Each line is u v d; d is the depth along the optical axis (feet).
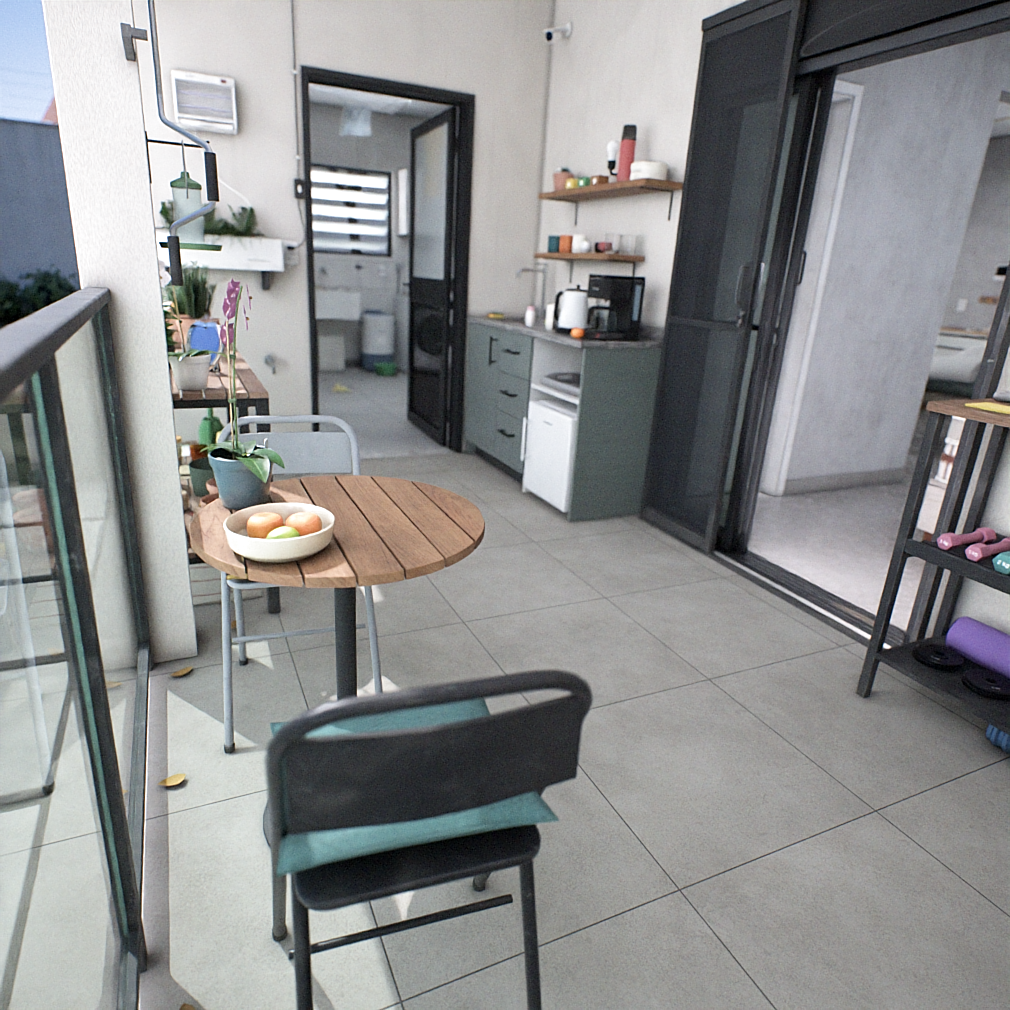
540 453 12.012
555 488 11.636
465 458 14.876
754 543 10.977
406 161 25.080
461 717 3.665
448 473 13.734
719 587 9.328
